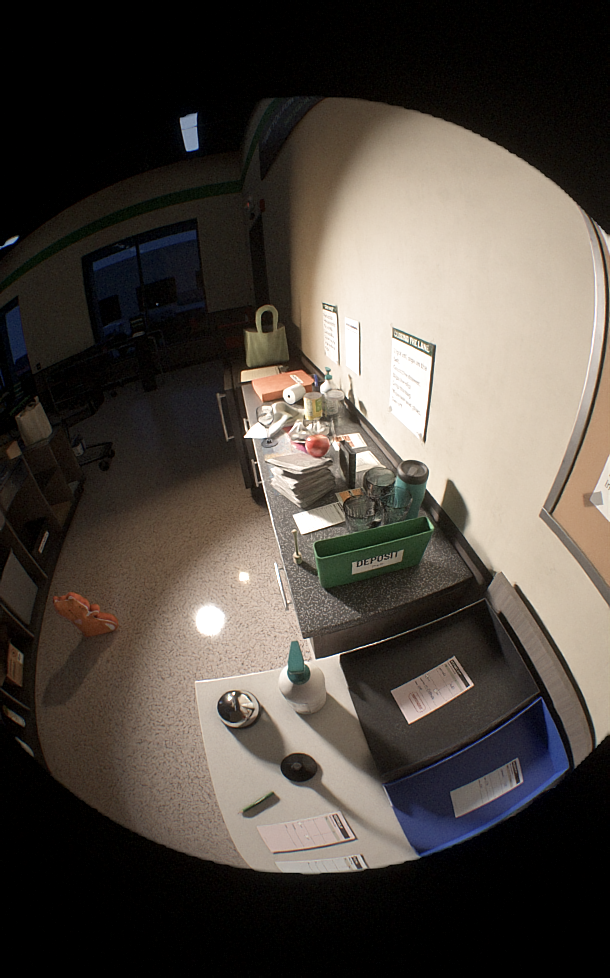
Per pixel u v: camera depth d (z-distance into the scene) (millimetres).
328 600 698
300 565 782
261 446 1230
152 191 3082
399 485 789
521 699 413
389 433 1073
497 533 608
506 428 525
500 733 369
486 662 503
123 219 3268
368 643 769
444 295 579
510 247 340
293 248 1640
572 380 338
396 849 194
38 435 1954
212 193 3506
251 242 3675
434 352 695
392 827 256
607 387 250
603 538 296
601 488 294
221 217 3887
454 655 532
